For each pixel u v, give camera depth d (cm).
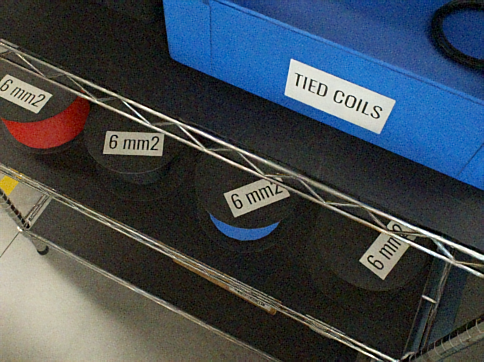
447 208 47.4
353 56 41.6
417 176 48.9
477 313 143.0
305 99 48.7
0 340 135.0
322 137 50.5
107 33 55.7
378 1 57.8
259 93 51.3
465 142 43.7
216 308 123.7
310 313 82.7
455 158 45.9
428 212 47.2
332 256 76.7
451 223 46.7
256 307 124.1
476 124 41.6
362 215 80.0
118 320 138.5
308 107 49.6
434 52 54.6
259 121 51.1
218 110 51.6
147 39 55.5
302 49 43.7
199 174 82.3
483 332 57.3
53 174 92.6
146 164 82.8
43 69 90.9
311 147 49.9
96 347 135.0
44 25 55.9
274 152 49.5
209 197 80.5
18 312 138.5
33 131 89.9
